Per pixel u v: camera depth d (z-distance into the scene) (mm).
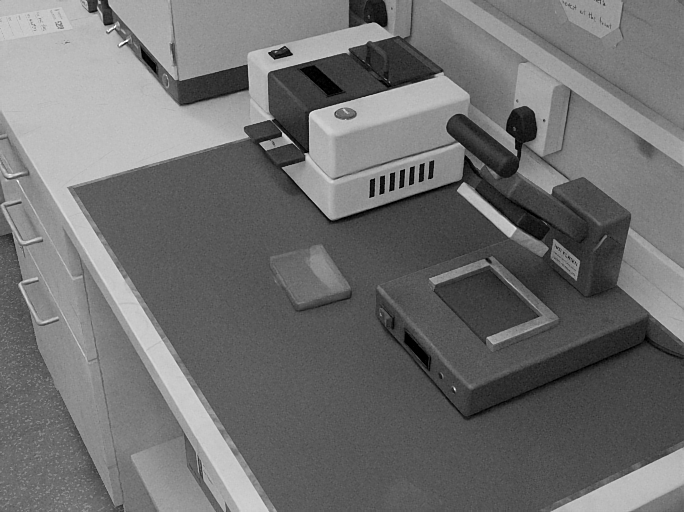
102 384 1818
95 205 1504
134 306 1333
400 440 1161
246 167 1584
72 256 1641
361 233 1457
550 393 1220
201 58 1683
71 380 2019
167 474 1906
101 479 2216
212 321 1312
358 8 1891
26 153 1612
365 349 1275
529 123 1450
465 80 1653
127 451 1934
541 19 1442
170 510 1843
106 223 1470
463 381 1158
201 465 1822
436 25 1680
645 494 1106
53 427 2329
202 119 1692
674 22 1227
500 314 1236
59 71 1812
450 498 1099
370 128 1403
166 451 1949
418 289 1278
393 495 1102
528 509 1089
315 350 1273
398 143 1443
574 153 1465
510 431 1173
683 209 1306
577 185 1260
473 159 1606
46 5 2016
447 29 1655
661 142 1273
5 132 1830
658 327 1310
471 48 1612
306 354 1267
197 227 1465
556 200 1199
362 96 1458
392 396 1214
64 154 1608
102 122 1682
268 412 1192
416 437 1165
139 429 1918
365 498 1098
